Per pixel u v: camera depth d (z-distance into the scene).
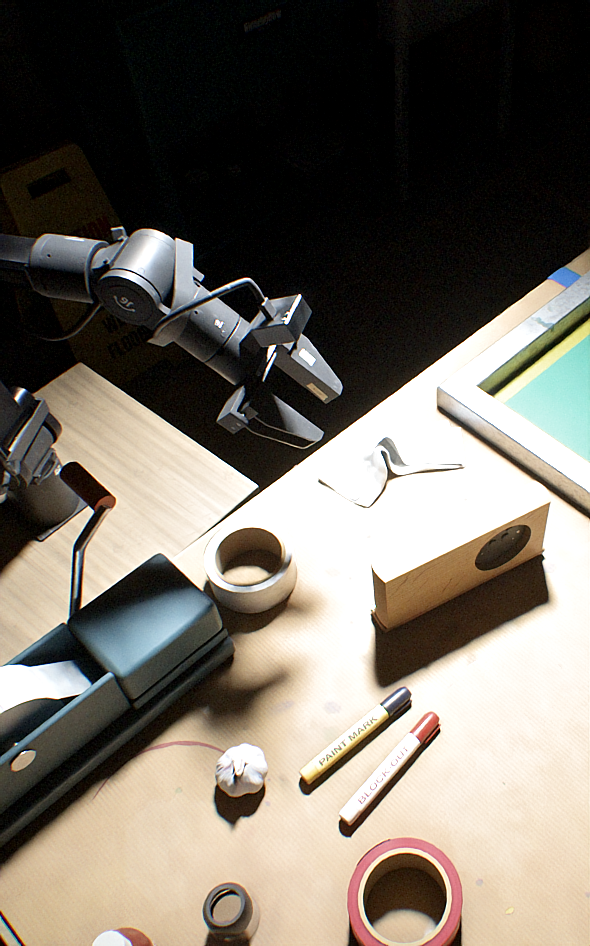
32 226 2.140
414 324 2.667
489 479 1.193
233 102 2.293
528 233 2.927
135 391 2.496
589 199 3.038
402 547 0.990
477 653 1.042
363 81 2.611
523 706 1.004
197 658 0.996
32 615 1.141
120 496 1.252
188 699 1.005
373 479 1.168
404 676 1.024
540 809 0.937
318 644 1.047
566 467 1.158
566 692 1.015
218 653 1.007
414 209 2.995
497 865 0.904
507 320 1.375
